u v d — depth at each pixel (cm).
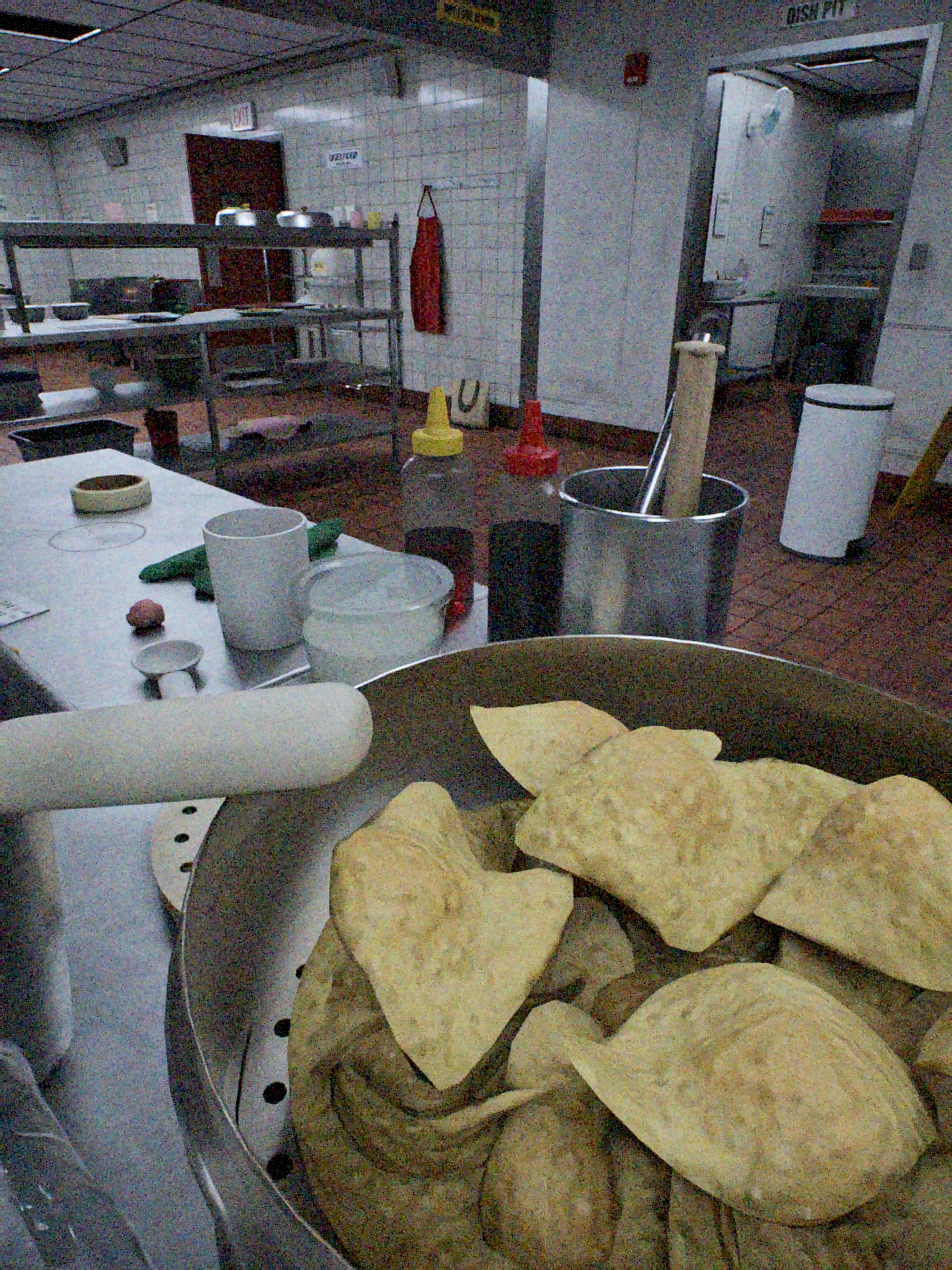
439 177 561.4
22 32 548.6
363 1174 16.7
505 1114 16.1
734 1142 12.5
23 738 20.0
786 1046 13.3
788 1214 11.9
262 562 59.2
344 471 470.8
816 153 755.2
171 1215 25.9
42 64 640.5
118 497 95.1
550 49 473.1
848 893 19.0
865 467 322.8
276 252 696.8
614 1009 18.7
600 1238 15.1
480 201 543.6
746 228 703.0
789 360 850.6
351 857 17.1
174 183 793.8
